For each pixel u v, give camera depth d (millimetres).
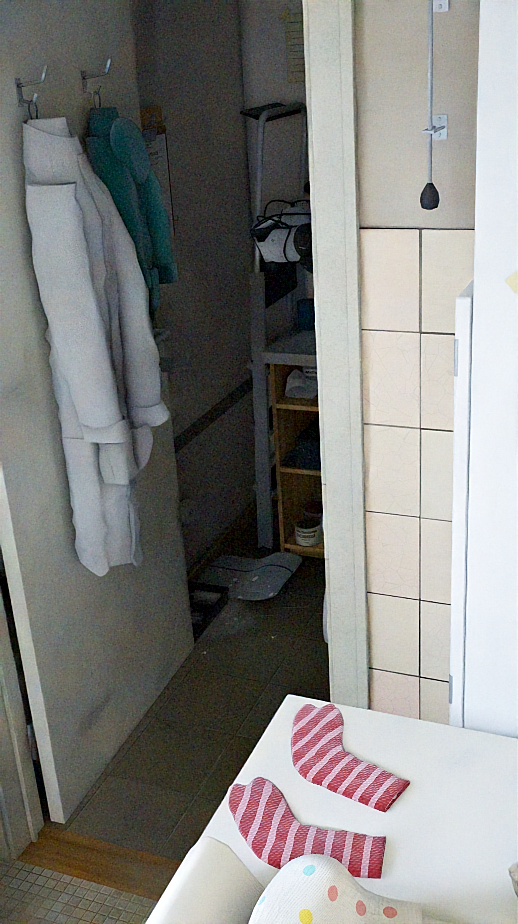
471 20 1307
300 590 3429
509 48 1001
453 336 1474
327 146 1424
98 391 2084
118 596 2622
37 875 2319
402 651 1723
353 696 1785
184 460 3361
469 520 1218
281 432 3471
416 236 1438
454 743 1290
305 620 3253
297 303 3452
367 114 1403
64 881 2297
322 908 934
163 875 2296
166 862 2332
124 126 2237
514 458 1166
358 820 1175
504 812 1173
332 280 1498
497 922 1031
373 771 1240
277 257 2646
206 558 3573
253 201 3659
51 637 2324
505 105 1023
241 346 3712
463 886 1076
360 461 1593
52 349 2157
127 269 2182
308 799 1212
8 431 2094
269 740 1318
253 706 2853
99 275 2093
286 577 3396
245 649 3120
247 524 3903
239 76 3471
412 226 1440
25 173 2075
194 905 978
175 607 2970
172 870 2308
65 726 2419
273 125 3523
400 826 1162
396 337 1508
